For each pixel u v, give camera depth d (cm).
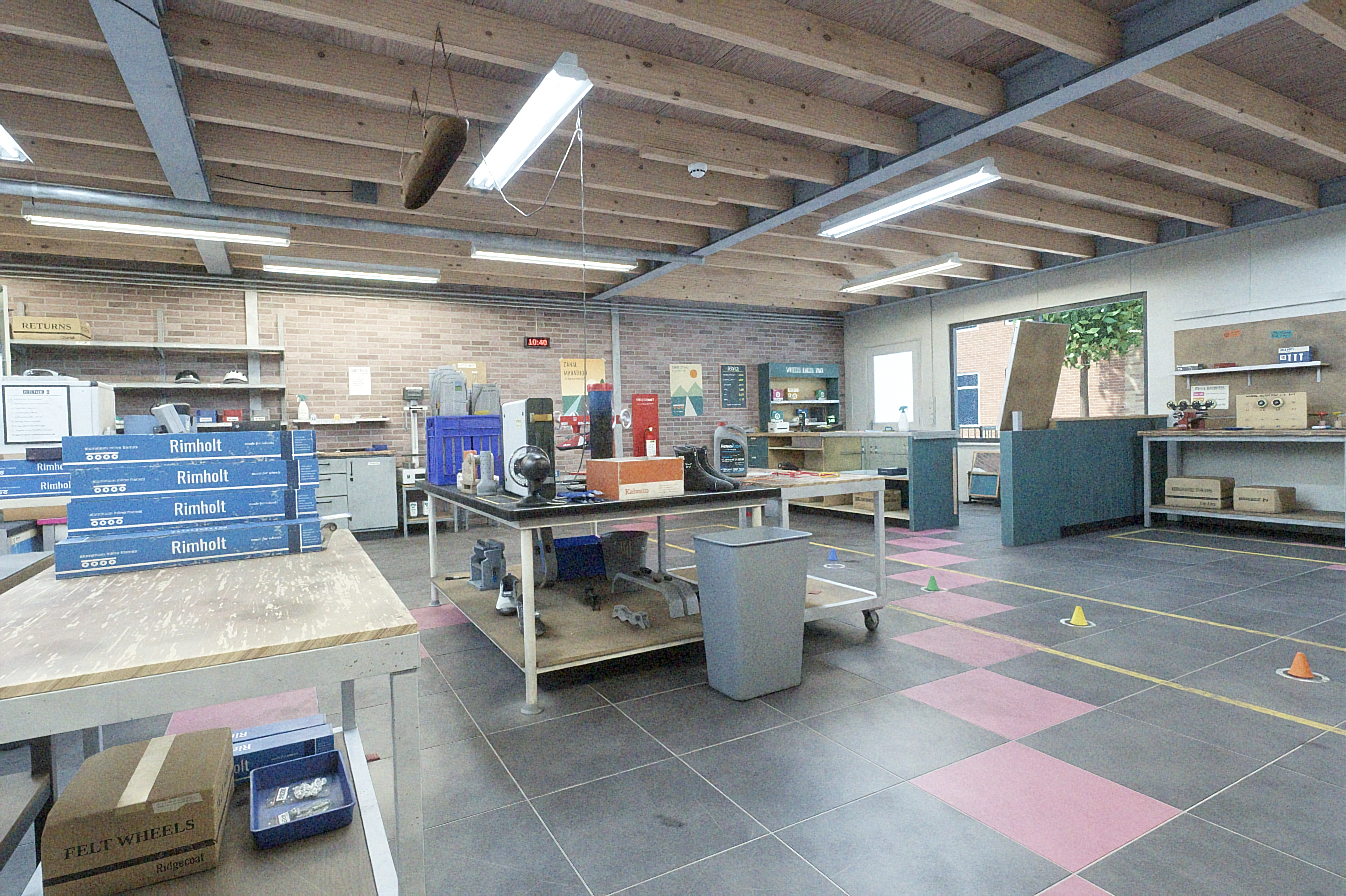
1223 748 221.8
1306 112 425.1
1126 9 317.2
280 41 318.2
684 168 491.1
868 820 187.3
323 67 326.8
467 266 714.9
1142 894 155.5
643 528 735.2
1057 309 786.5
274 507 175.4
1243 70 378.7
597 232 589.2
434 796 206.0
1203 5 299.3
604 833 184.7
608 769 219.2
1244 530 619.6
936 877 163.2
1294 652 306.8
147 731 257.7
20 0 275.3
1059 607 388.9
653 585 338.2
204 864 142.4
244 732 191.6
